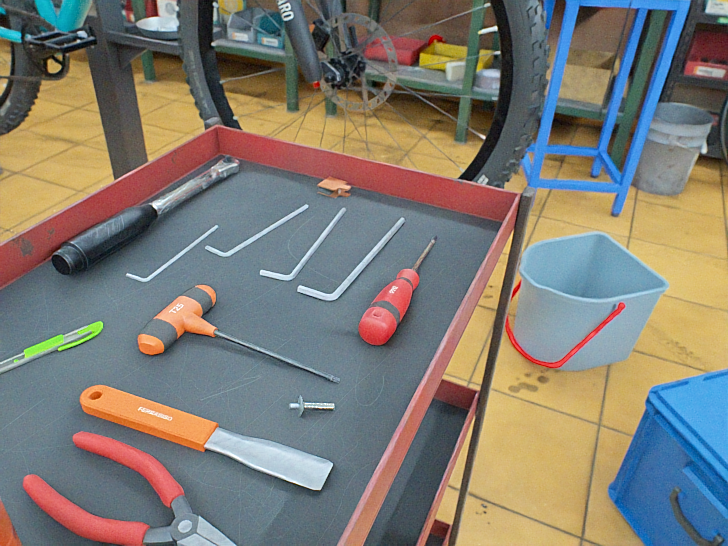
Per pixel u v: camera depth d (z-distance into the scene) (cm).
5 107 153.2
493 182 109.8
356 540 36.7
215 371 50.1
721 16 255.0
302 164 80.4
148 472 40.6
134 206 72.0
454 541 107.6
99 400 45.8
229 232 68.0
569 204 252.7
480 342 179.2
